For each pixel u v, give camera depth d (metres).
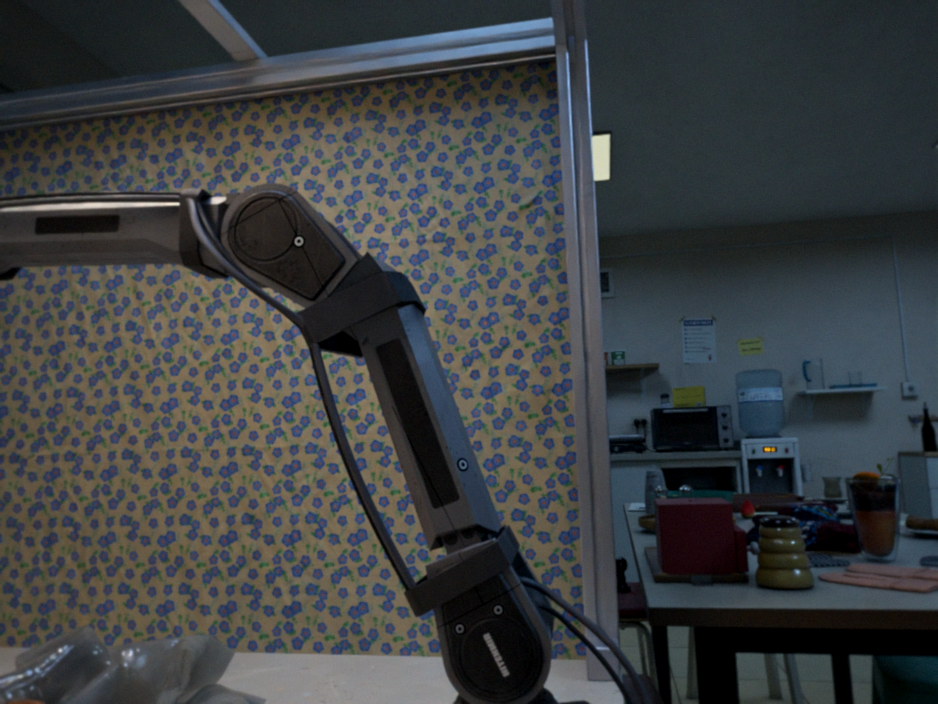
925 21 2.494
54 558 1.043
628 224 4.720
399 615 0.940
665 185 4.019
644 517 1.963
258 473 1.000
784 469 4.351
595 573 0.871
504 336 0.957
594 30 2.484
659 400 4.802
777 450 4.260
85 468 1.051
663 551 1.230
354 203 1.020
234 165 1.063
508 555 0.419
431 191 1.000
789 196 4.271
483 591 0.407
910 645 1.050
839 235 4.711
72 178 1.113
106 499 1.038
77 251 0.494
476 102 1.003
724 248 4.826
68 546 1.041
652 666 2.177
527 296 0.958
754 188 4.114
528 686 0.398
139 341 1.058
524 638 0.401
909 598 1.042
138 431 1.041
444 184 0.998
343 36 2.471
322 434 0.989
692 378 4.779
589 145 0.925
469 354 0.963
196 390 1.032
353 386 0.988
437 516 0.434
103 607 1.020
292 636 0.964
